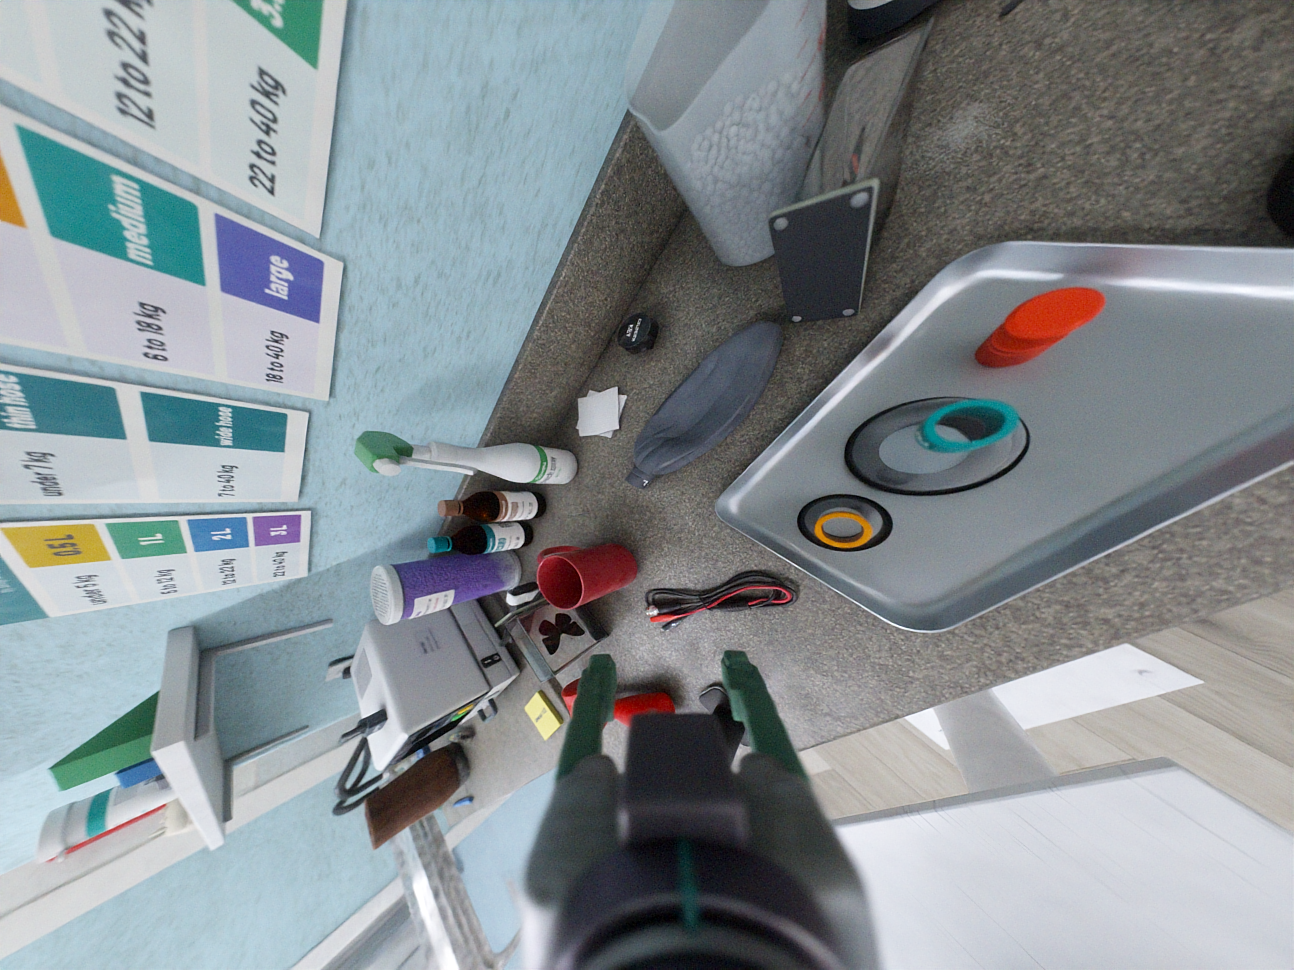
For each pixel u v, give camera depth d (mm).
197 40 141
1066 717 714
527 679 544
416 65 179
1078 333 172
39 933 836
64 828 410
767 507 276
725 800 70
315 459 311
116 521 255
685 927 55
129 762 325
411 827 909
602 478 405
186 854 1022
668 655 348
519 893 70
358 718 1520
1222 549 149
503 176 235
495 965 759
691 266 318
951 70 201
